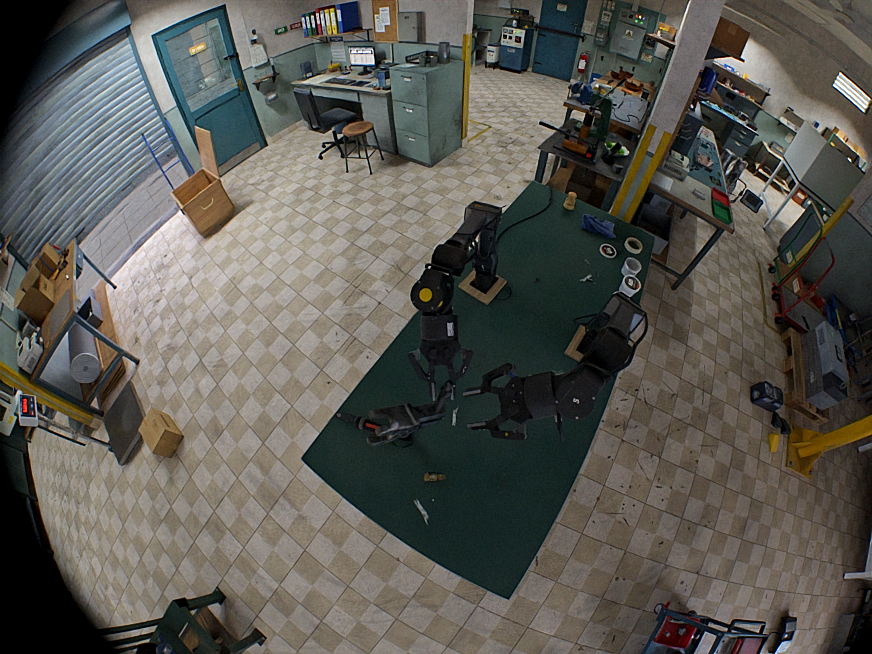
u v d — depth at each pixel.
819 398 1.483
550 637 0.937
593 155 1.797
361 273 2.170
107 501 0.793
